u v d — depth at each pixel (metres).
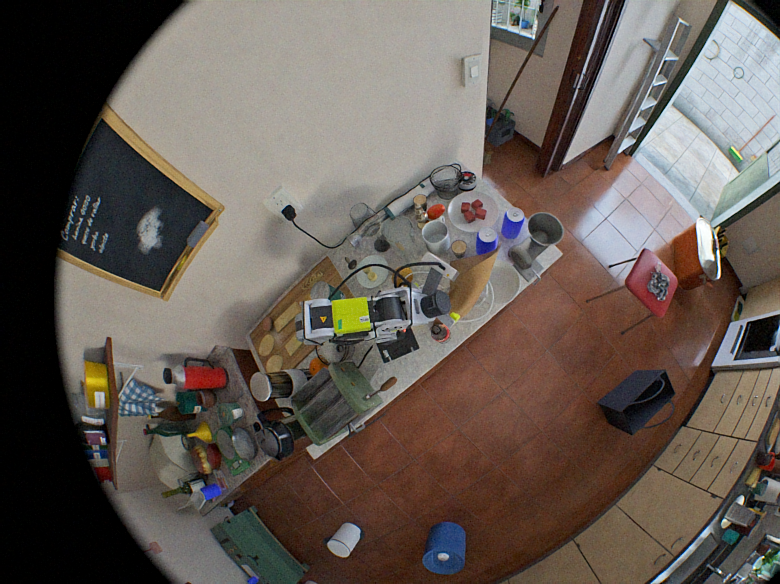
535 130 1.749
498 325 1.589
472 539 1.220
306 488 1.285
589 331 1.573
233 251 0.510
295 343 0.747
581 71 0.865
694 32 0.486
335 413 0.581
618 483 1.295
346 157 0.597
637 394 1.182
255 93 0.259
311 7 0.170
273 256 0.660
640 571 0.519
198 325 0.528
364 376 0.745
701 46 0.543
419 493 1.320
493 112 1.684
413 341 0.768
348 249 0.856
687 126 2.263
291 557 0.993
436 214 0.841
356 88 0.428
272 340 0.750
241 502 1.162
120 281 0.177
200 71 0.118
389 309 0.500
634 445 1.365
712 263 1.295
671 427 1.377
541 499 1.298
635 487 1.166
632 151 1.915
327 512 1.241
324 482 1.312
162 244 0.276
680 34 0.595
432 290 0.582
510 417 1.451
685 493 0.781
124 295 0.206
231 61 0.157
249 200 0.452
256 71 0.219
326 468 1.342
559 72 1.126
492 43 1.232
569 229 1.751
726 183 2.004
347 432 0.704
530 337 1.569
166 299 0.333
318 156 0.525
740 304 1.587
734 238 1.444
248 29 0.125
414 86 0.529
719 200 1.865
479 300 0.808
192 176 0.268
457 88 0.623
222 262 0.496
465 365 1.531
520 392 1.488
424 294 0.578
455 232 0.865
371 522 1.242
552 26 0.833
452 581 1.092
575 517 1.242
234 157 0.334
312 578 0.984
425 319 0.552
